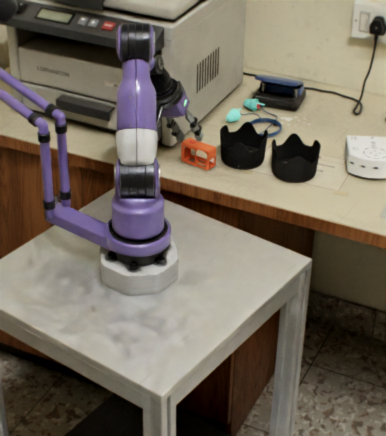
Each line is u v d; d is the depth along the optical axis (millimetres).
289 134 2147
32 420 2418
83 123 2162
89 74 2071
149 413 1512
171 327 1613
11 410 2447
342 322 2739
